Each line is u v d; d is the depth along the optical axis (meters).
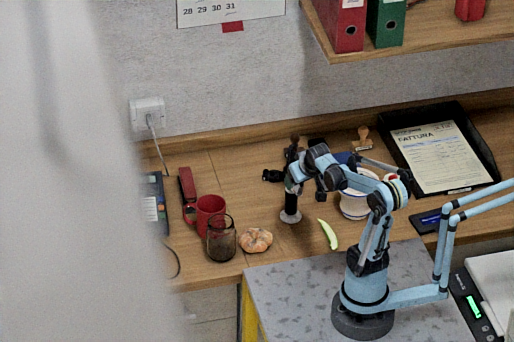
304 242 3.479
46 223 0.248
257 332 3.571
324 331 3.179
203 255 3.434
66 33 0.298
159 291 0.234
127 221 0.249
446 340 3.161
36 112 0.275
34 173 0.259
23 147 0.266
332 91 3.797
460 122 3.877
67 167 0.261
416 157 3.754
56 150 0.265
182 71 3.616
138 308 0.231
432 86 3.883
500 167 3.736
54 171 0.260
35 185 0.257
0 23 0.301
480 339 3.231
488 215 3.574
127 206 0.252
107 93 0.281
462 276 3.386
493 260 3.382
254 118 3.787
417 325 3.199
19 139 0.268
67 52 0.292
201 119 3.740
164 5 3.465
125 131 0.271
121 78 3.579
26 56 0.291
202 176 3.687
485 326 3.247
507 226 3.540
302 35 3.642
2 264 0.239
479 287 3.313
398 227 3.531
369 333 3.139
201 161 3.739
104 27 3.460
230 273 3.383
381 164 2.982
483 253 3.608
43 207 0.251
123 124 0.273
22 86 0.282
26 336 0.225
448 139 3.821
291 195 3.486
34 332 0.226
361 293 3.093
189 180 3.590
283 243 3.475
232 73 3.664
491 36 3.423
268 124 3.796
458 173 3.700
